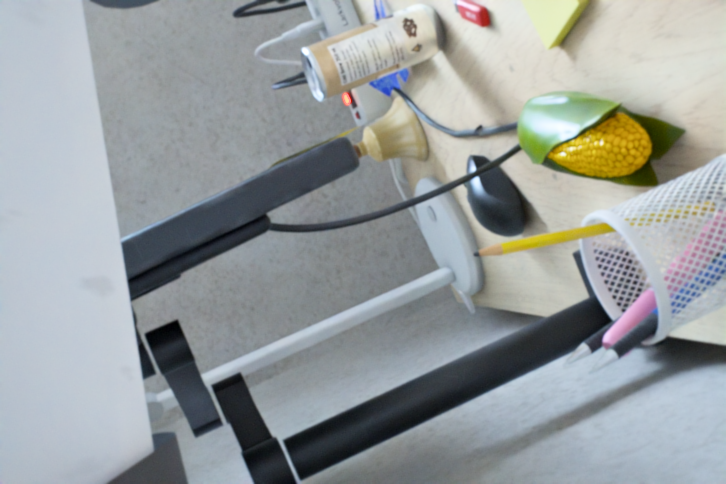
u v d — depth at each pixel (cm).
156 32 150.2
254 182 52.7
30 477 6.0
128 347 7.3
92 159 7.4
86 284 6.9
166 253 51.8
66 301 6.6
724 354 78.9
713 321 71.0
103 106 148.5
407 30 95.7
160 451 7.2
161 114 150.2
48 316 6.4
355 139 156.0
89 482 6.4
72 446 6.4
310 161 53.3
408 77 113.6
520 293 107.5
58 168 6.9
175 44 150.7
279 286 153.3
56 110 7.0
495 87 91.0
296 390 135.4
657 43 63.5
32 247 6.5
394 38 95.4
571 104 69.7
